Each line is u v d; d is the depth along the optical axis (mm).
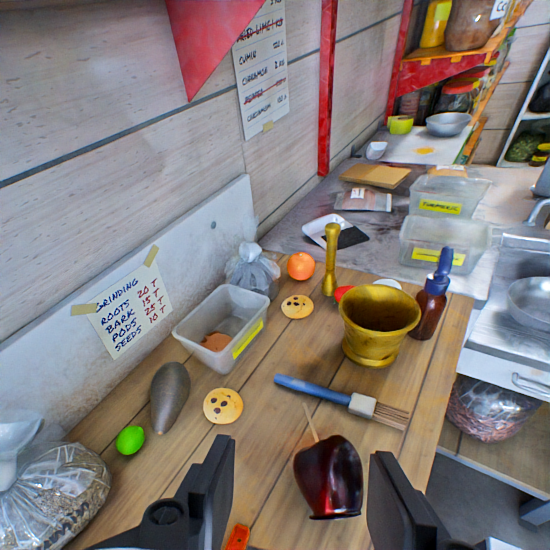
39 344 440
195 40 468
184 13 453
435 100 1716
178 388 498
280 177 872
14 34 340
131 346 584
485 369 756
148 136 501
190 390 556
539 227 751
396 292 522
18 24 340
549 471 970
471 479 1166
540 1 2252
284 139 829
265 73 680
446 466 1205
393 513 94
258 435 482
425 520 85
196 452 476
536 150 2606
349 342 535
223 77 591
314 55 822
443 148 1204
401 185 996
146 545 77
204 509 92
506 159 2737
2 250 387
